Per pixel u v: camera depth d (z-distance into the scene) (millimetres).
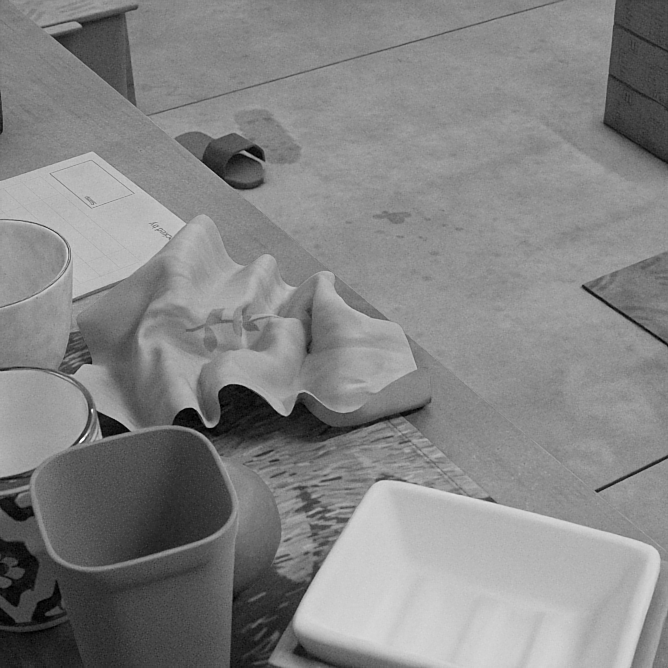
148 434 470
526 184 2590
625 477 1893
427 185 2597
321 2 3396
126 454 471
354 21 3288
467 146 2727
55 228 782
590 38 3166
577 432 1970
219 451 615
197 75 3047
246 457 611
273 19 3311
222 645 465
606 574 491
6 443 549
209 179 832
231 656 514
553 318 2214
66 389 525
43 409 539
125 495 479
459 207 2524
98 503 476
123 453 470
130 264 748
